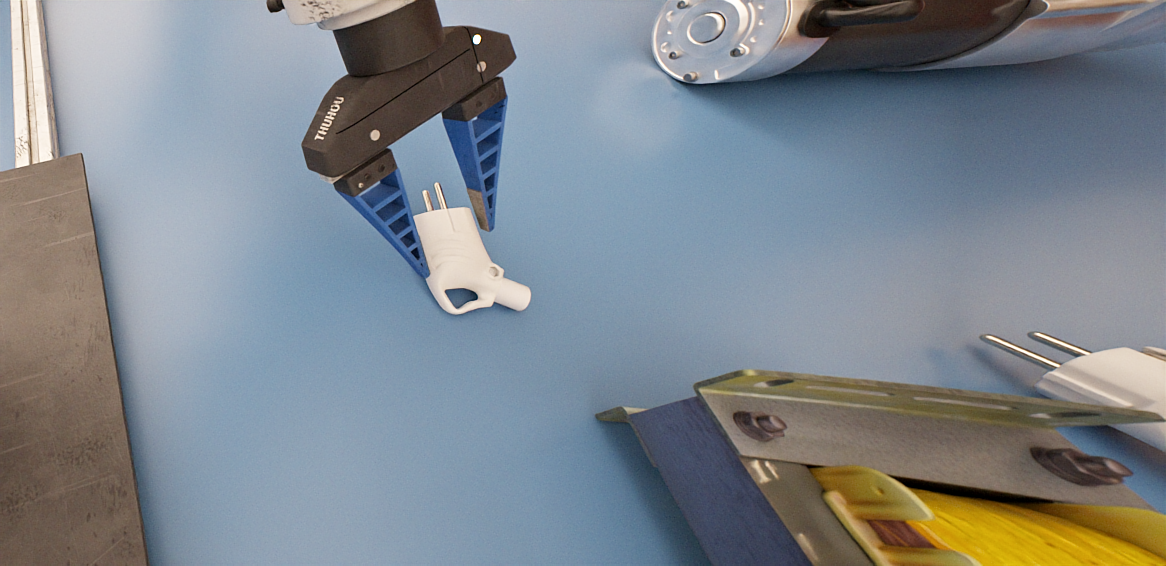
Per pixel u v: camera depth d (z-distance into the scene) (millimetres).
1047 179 335
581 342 276
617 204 336
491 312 290
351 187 249
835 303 285
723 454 190
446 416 254
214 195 363
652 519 224
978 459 183
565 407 254
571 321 284
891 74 406
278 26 513
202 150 395
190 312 301
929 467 181
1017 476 180
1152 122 361
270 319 295
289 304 300
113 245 338
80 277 282
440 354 275
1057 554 158
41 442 225
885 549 166
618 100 406
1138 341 271
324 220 341
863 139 364
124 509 206
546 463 239
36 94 412
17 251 297
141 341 290
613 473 235
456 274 283
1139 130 357
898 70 392
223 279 315
